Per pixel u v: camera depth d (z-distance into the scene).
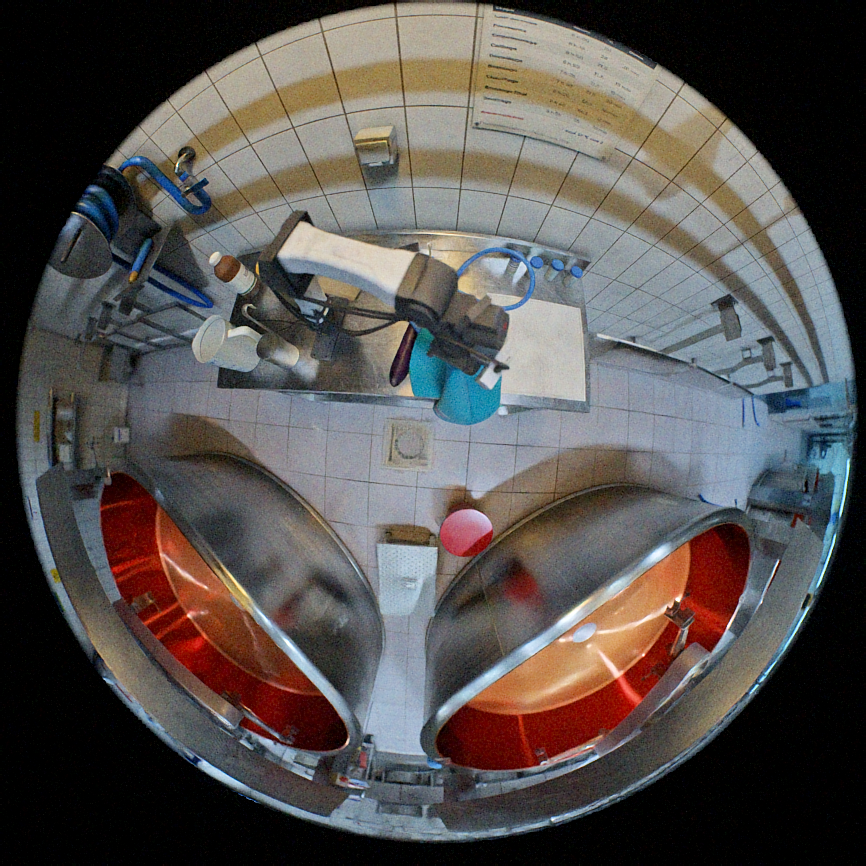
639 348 1.027
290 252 0.256
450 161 0.388
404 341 0.666
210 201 0.322
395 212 0.577
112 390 1.319
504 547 1.405
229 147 0.205
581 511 1.283
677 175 0.199
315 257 0.265
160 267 0.515
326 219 0.582
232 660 1.362
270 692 1.230
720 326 0.593
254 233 0.571
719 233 0.267
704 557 1.200
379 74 0.136
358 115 0.240
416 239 0.667
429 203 0.539
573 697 1.366
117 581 0.660
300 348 0.706
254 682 1.264
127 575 0.830
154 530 1.374
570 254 0.637
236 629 1.424
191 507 0.763
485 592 1.148
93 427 1.018
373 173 0.424
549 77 0.108
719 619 0.767
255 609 0.652
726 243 0.277
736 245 0.251
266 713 0.916
